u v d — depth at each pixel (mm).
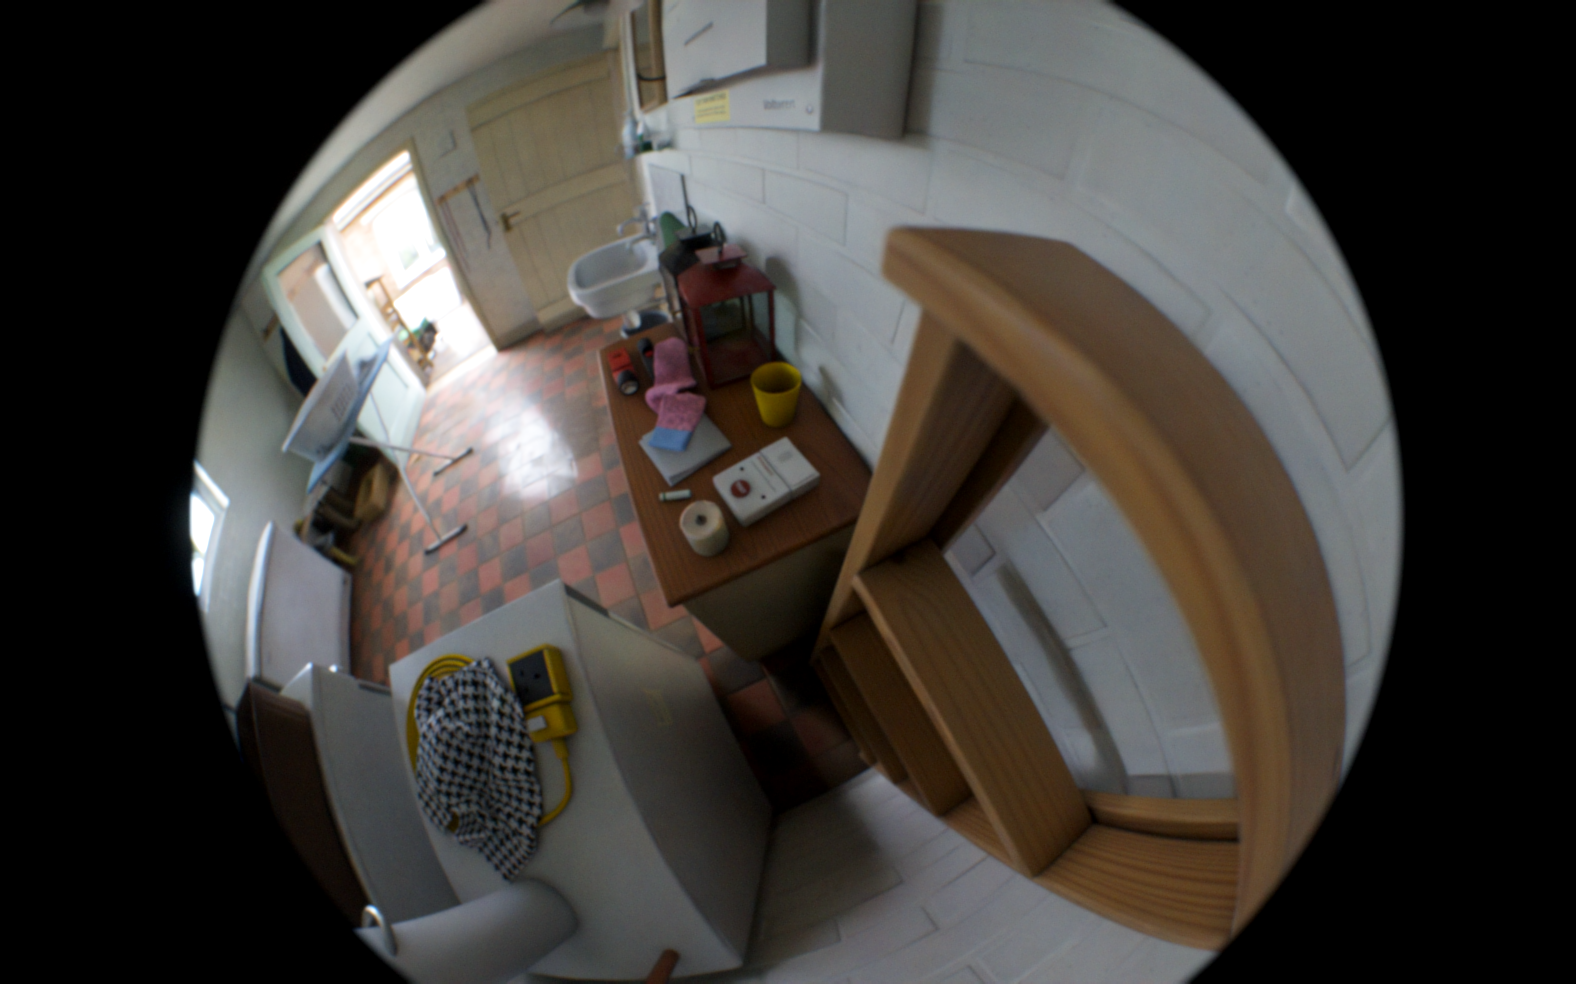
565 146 1106
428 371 2154
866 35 88
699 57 144
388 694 358
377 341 1224
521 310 2001
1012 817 199
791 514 485
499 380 1941
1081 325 68
